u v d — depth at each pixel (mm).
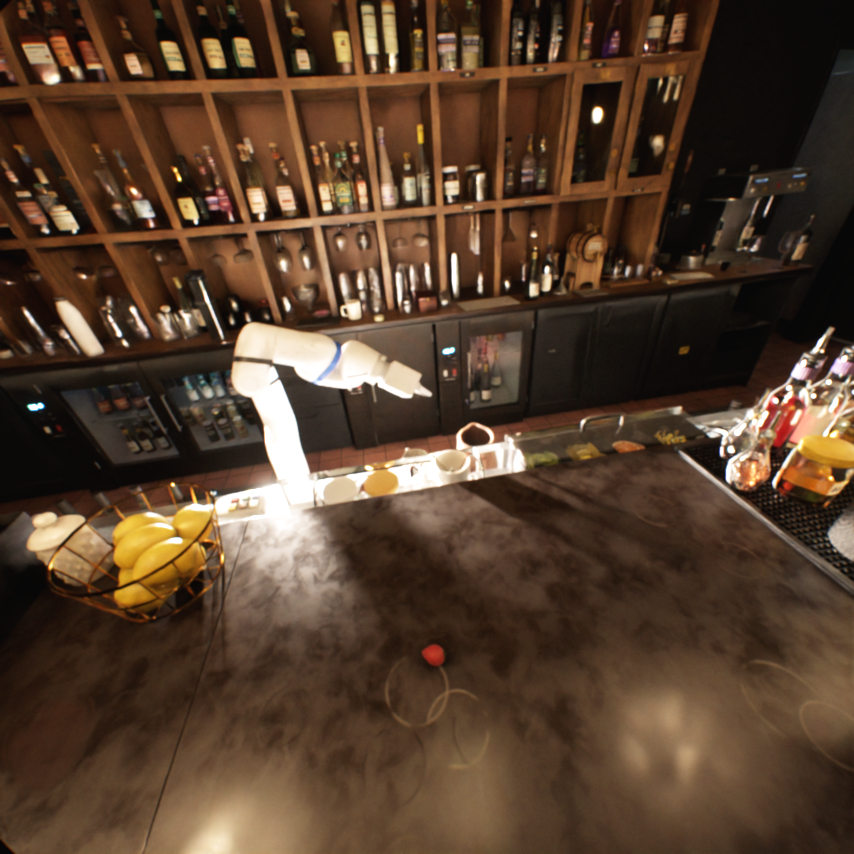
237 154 1910
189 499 2331
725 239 2828
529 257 2580
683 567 567
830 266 3244
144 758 424
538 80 1947
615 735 410
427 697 449
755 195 2391
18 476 2292
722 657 466
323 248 2078
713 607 516
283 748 420
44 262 1906
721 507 657
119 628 549
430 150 1995
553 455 851
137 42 1786
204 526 594
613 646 482
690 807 365
